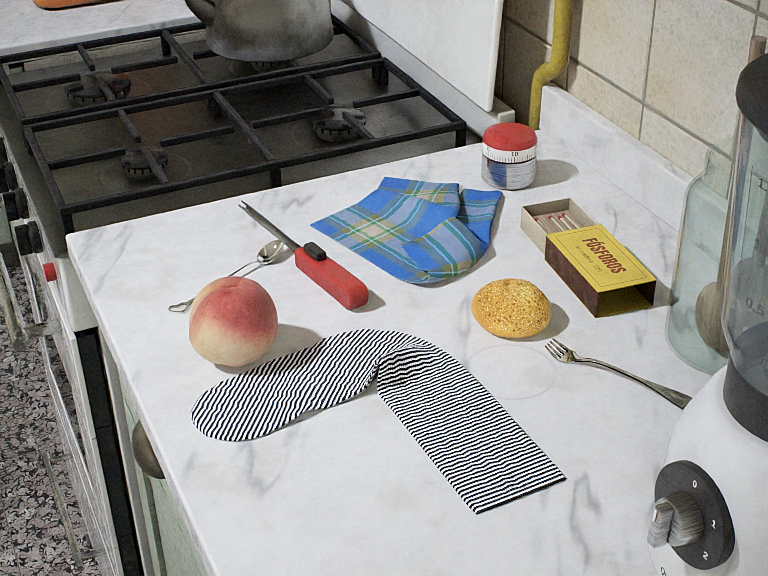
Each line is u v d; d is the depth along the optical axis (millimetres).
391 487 894
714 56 1119
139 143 1495
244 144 1487
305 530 856
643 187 1251
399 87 1634
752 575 721
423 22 1527
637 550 834
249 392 992
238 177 1344
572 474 903
